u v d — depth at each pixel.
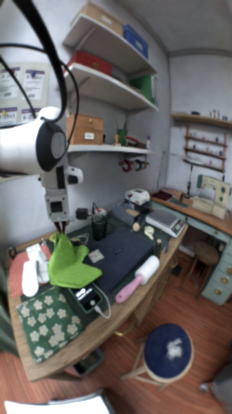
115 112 0.767
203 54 0.641
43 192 0.583
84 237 0.630
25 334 0.185
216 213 0.847
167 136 1.431
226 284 0.695
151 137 1.158
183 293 1.029
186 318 0.780
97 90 0.511
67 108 0.540
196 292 0.997
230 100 0.659
